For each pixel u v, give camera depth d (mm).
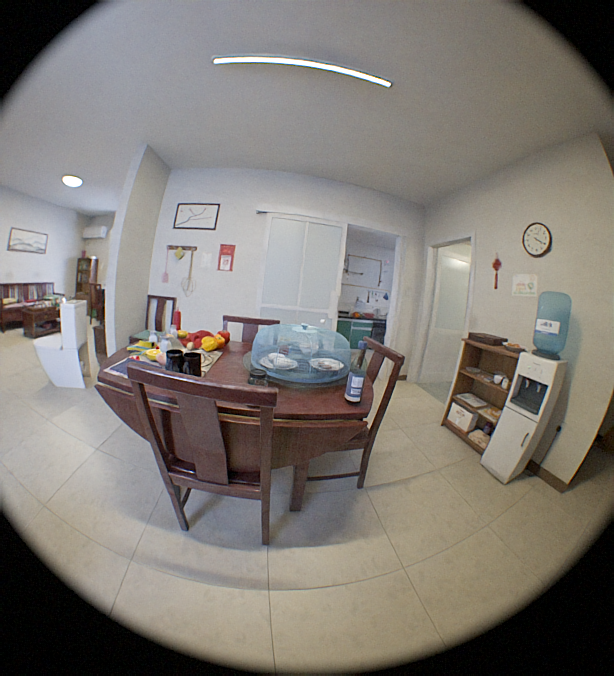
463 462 1106
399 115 1188
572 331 750
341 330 4220
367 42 581
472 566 287
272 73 903
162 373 456
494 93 595
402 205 2706
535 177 956
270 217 2419
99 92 570
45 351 944
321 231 2536
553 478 515
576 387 631
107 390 529
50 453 448
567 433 581
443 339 2809
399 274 2780
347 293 4713
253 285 2526
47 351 960
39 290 2170
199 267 2410
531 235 1113
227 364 1001
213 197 2349
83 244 3510
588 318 620
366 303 4796
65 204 2403
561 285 866
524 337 1200
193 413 499
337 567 464
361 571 432
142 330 2235
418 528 636
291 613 220
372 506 846
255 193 2424
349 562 489
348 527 706
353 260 4669
